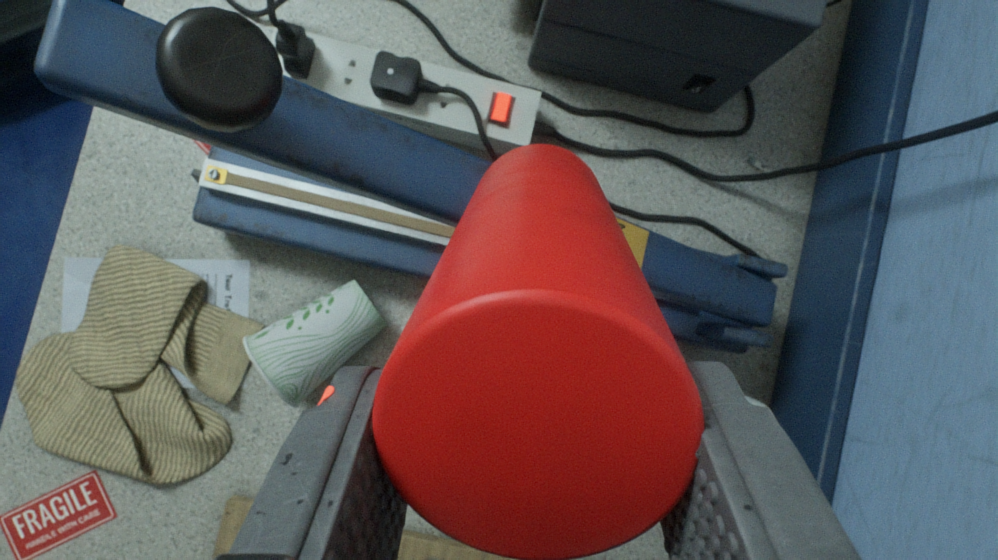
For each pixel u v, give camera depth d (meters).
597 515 0.093
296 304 0.533
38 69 0.201
